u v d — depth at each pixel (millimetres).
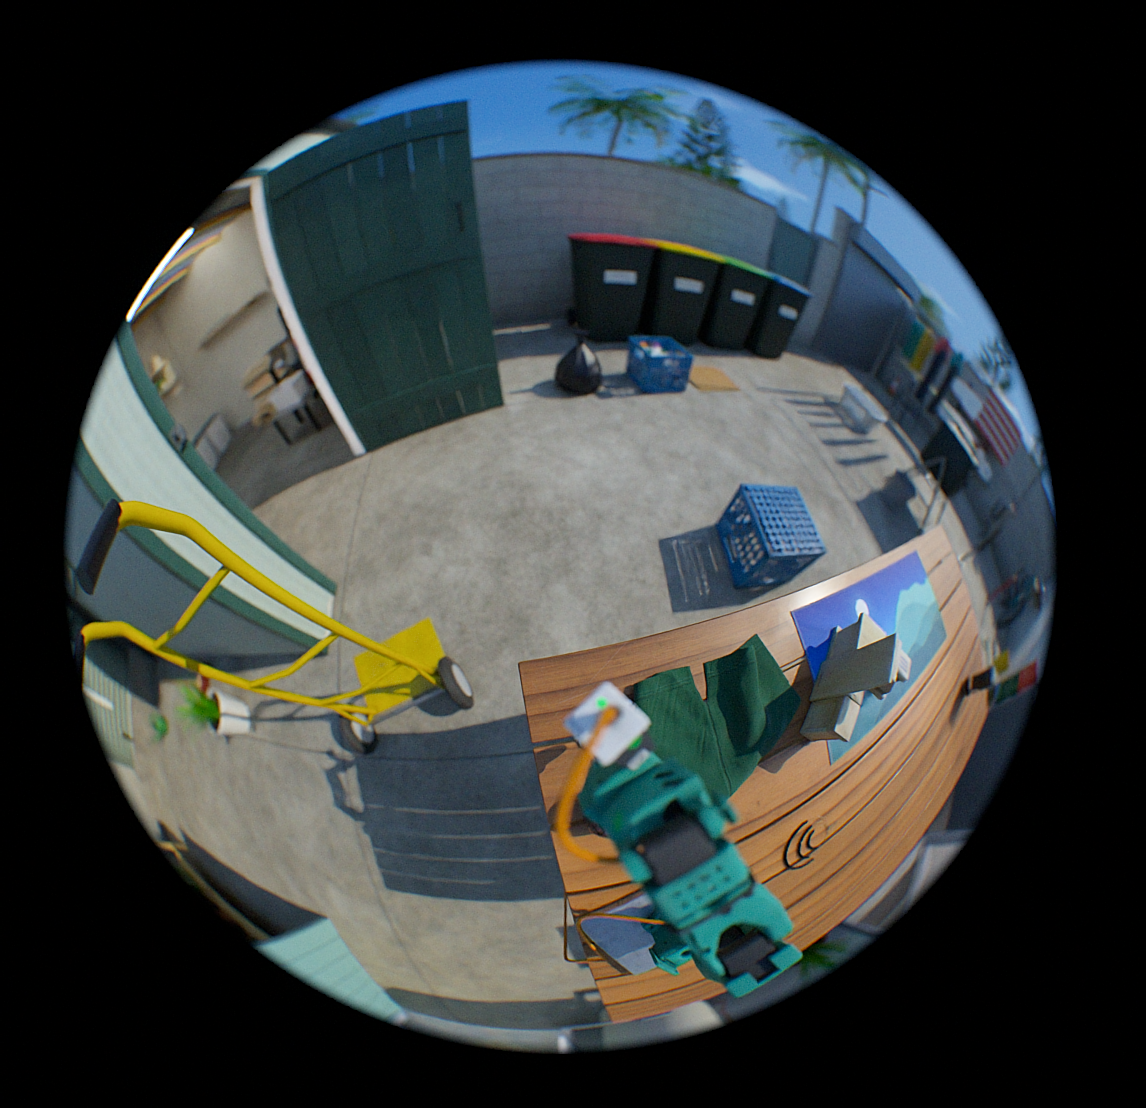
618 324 2164
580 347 1698
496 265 2073
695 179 1126
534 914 579
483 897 614
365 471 1601
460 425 1751
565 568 1268
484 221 1601
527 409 1805
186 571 391
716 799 116
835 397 2235
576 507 1417
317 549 1341
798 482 1522
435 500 1460
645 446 1622
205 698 632
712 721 307
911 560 406
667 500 1434
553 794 282
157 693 696
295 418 2100
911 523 1394
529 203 1496
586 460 1566
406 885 601
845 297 1968
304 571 998
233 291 907
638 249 1504
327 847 623
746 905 65
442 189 562
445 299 1101
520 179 1226
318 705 656
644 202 1505
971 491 1621
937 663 279
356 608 1184
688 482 1493
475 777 877
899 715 266
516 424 1730
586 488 1472
